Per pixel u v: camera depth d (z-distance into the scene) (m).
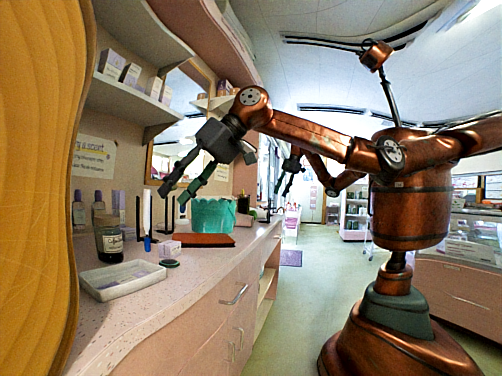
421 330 0.496
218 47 0.961
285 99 3.017
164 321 0.214
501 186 3.053
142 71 0.642
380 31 1.086
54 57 0.092
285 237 4.709
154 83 0.557
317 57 1.727
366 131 3.907
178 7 0.562
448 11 1.076
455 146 0.352
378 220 0.649
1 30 0.083
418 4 1.009
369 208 0.699
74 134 0.110
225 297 0.473
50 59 0.091
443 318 1.001
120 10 0.382
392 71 1.447
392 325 0.512
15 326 0.087
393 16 1.029
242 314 0.629
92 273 0.224
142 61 0.615
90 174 0.495
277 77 2.356
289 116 0.460
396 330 0.505
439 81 1.559
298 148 1.062
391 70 1.436
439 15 1.033
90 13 0.113
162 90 0.634
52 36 0.093
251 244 0.638
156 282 0.295
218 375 0.404
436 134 0.385
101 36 0.420
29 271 0.086
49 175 0.090
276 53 1.802
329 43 1.316
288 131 0.455
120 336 0.134
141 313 0.192
